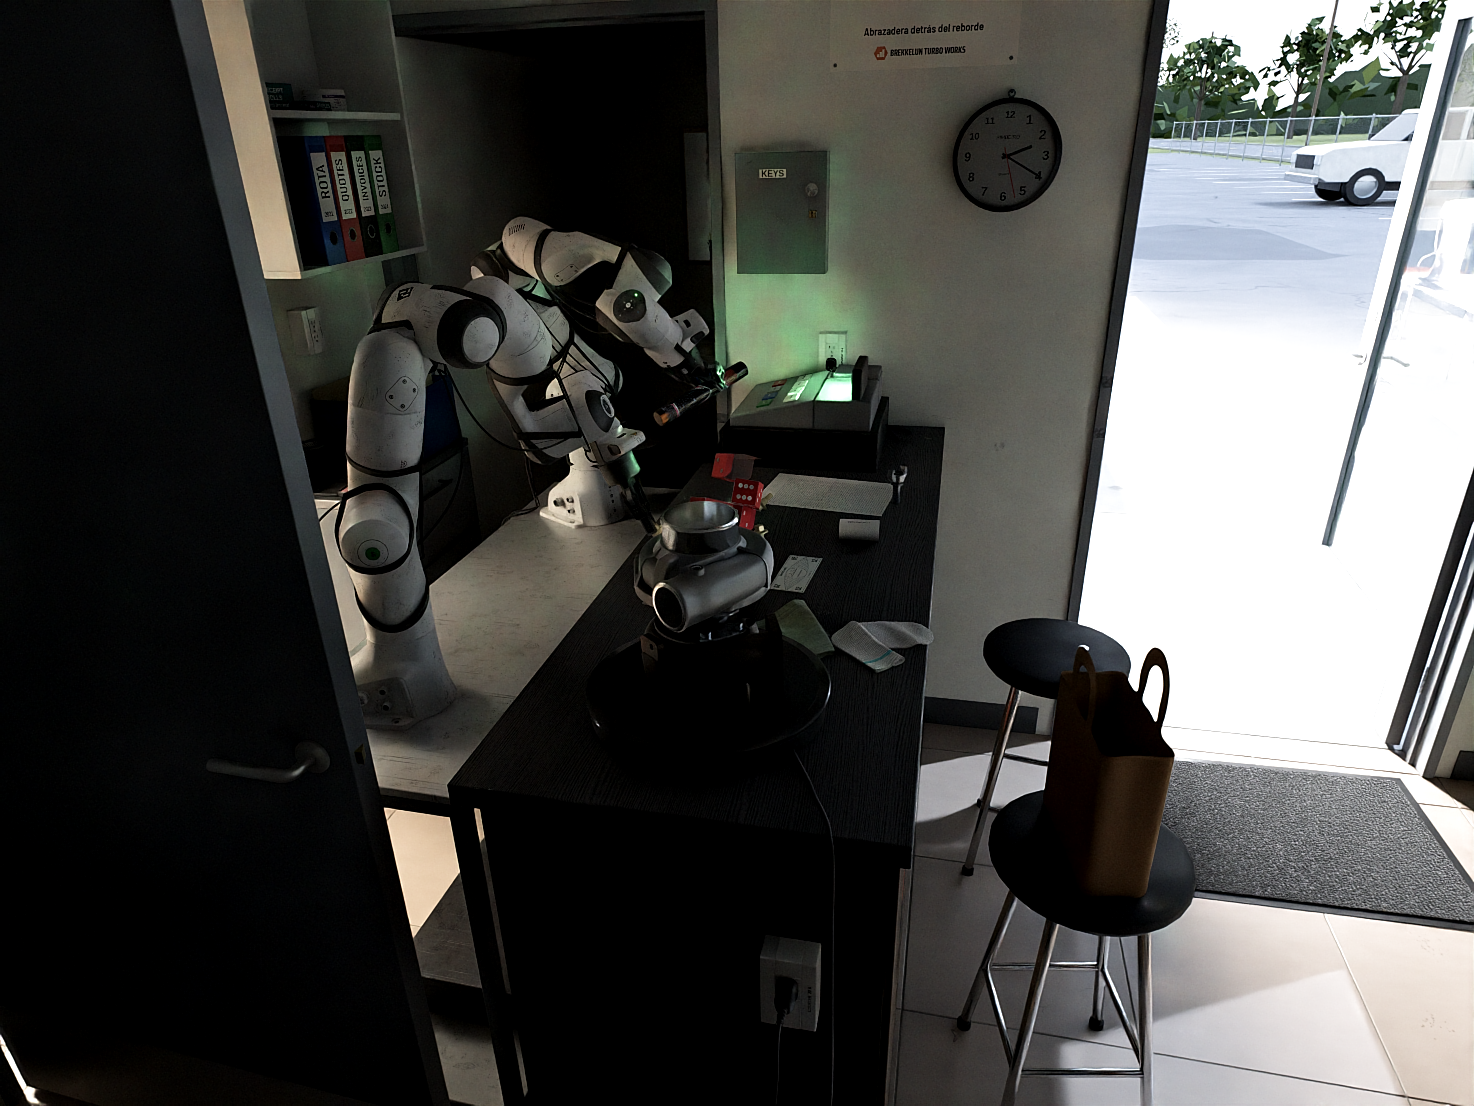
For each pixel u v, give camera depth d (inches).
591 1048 55.50
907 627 61.51
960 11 87.13
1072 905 59.09
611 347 187.54
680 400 80.34
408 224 105.02
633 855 48.27
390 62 98.13
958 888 93.51
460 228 120.59
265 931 58.24
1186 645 135.90
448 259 118.55
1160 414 244.35
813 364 104.16
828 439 89.41
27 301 42.87
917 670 56.81
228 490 44.36
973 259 95.92
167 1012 65.26
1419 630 106.38
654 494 99.58
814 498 83.98
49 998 68.80
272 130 81.30
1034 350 98.23
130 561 48.02
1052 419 100.73
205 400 42.53
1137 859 58.00
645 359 186.96
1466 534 100.77
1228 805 103.49
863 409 87.91
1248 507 183.91
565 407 68.61
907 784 46.92
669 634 49.50
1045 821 66.22
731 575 45.92
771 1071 52.72
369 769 51.45
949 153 92.41
